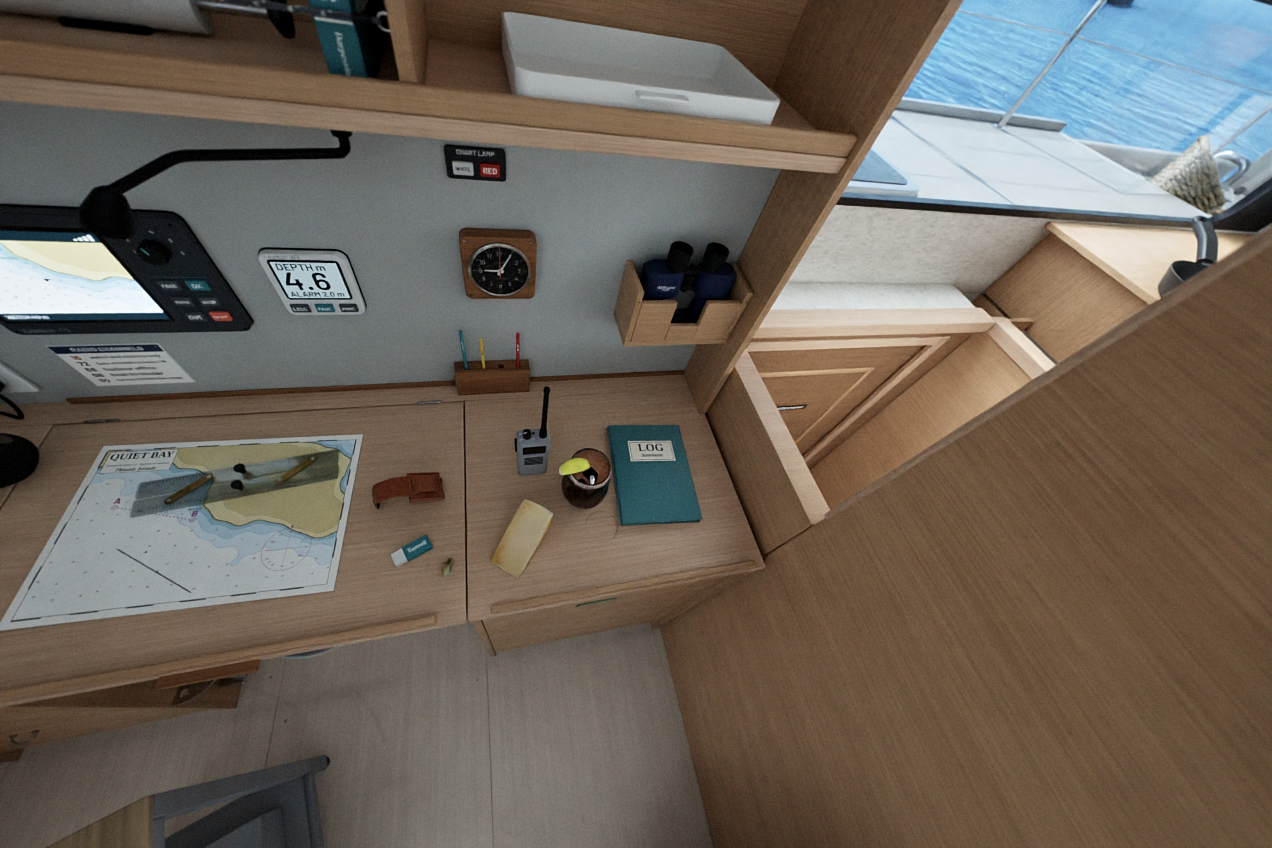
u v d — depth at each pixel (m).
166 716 1.034
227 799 0.752
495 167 0.571
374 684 1.238
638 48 0.588
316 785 1.098
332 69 0.403
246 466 0.752
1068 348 1.067
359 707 1.202
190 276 0.605
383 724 1.189
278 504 0.723
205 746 1.106
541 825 1.123
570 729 1.252
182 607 0.618
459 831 1.091
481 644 1.340
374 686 1.235
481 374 0.874
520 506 0.742
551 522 0.771
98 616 0.596
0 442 0.642
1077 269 1.041
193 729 1.121
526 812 1.133
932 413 1.271
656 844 1.138
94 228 0.435
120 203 0.436
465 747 1.189
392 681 1.249
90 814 1.008
